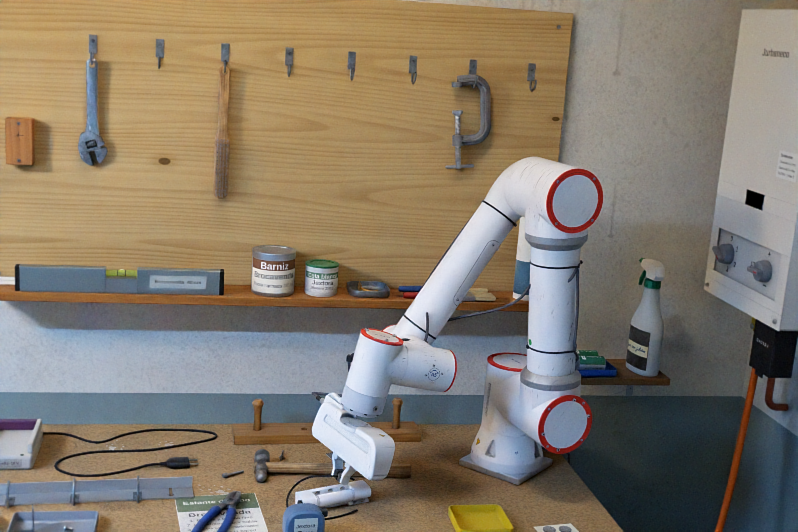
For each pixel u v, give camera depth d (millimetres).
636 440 2525
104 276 2105
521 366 2140
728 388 2536
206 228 2214
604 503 2550
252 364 2318
